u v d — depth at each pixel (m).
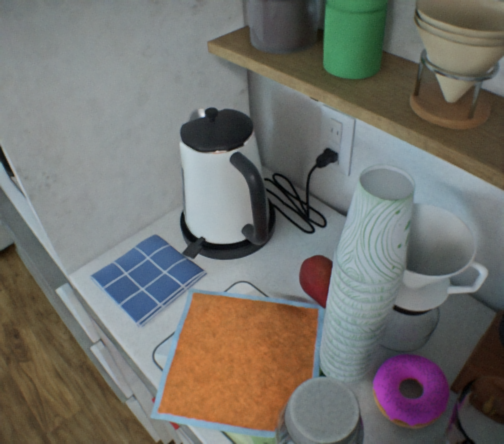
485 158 0.437
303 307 0.724
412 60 0.598
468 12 0.471
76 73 0.631
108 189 0.776
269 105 0.887
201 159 0.694
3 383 1.590
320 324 0.696
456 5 0.472
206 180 0.715
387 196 0.415
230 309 0.725
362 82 0.557
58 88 0.623
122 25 0.643
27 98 0.597
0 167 1.051
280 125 0.894
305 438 0.412
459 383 0.598
